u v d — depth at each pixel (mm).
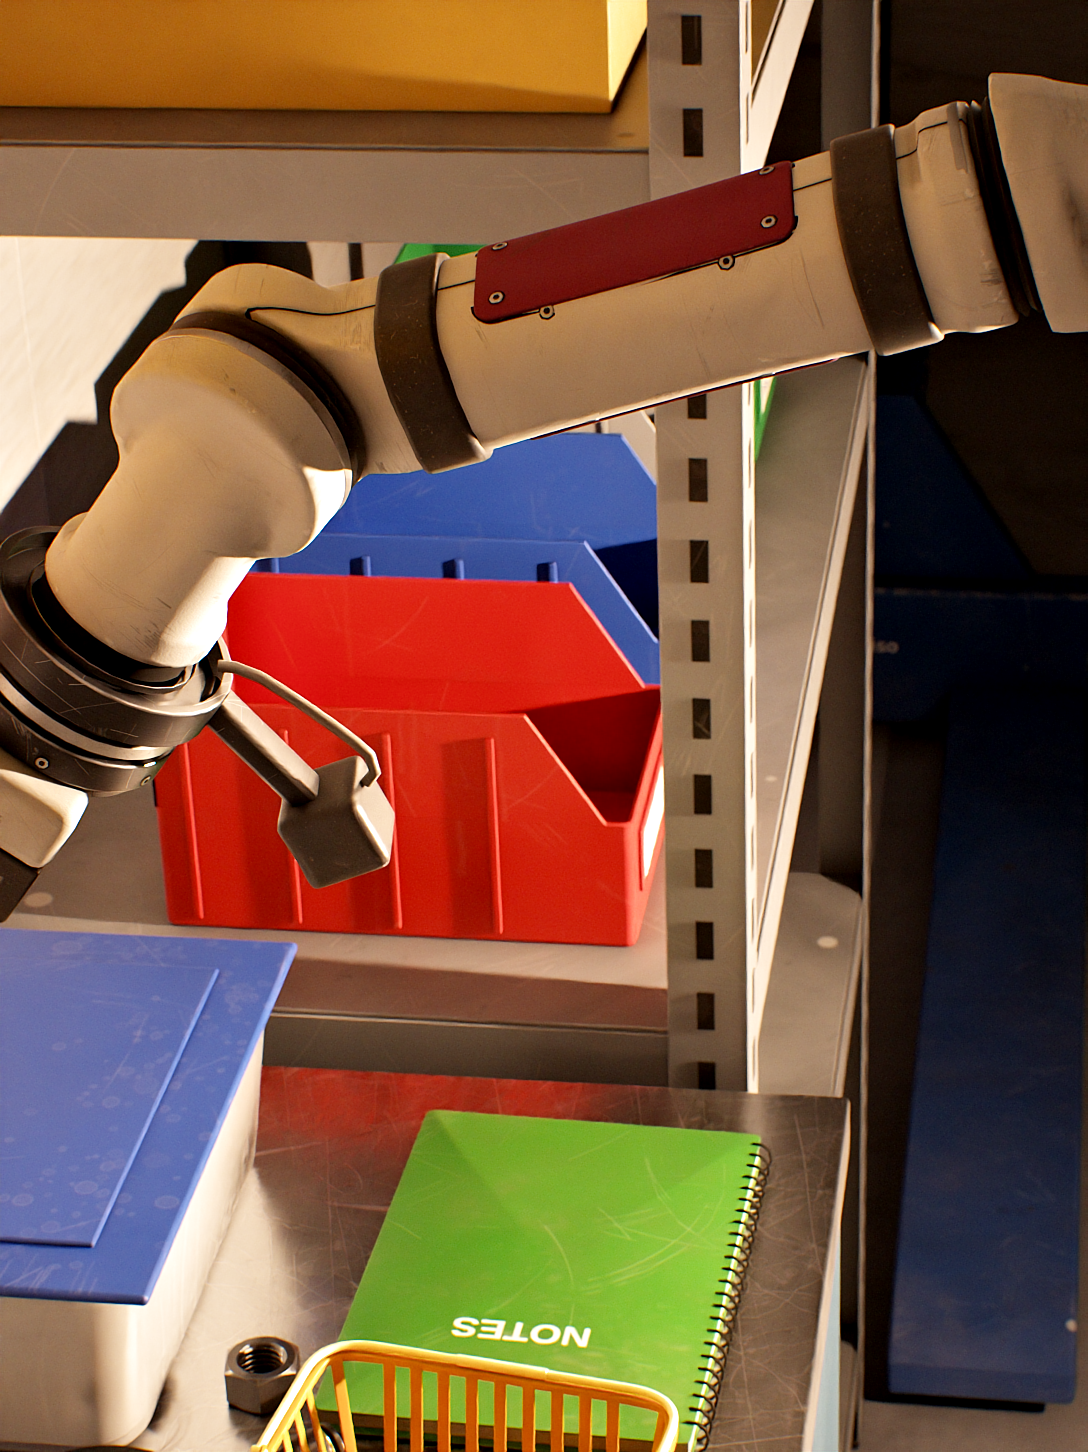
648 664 1774
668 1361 1318
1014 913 3326
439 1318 1347
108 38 1420
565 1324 1341
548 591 1704
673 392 796
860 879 2521
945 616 3741
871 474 2348
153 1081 1352
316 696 1753
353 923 1641
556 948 1626
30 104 1440
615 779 1749
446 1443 1221
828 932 2454
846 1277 2708
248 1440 1302
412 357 792
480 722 1577
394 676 1740
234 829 1626
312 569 1778
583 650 1717
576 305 785
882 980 3384
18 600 852
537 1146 1452
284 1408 1188
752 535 1462
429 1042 1579
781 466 2146
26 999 1411
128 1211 1276
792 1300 1369
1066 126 758
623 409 801
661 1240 1389
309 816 878
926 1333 2763
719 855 1505
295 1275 1396
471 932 1633
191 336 806
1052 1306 2774
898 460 3694
